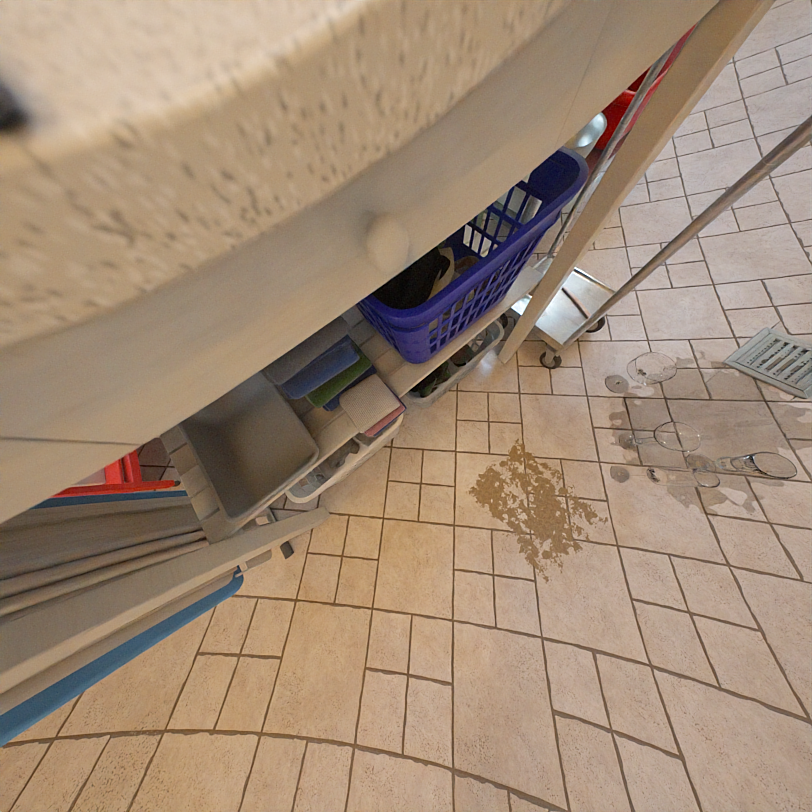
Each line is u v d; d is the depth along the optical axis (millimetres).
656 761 646
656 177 1286
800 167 1200
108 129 62
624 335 1017
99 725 758
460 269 602
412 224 177
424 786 655
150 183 69
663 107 352
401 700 699
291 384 406
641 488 822
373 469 914
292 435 540
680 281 1079
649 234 1179
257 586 818
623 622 717
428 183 163
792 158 1221
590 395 944
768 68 1407
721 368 941
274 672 744
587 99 221
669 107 349
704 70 325
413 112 95
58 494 703
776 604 721
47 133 60
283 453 528
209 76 66
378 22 77
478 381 1002
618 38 203
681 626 710
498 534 807
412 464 907
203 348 143
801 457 828
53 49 69
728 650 695
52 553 431
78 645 312
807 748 652
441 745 670
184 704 747
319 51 73
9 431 125
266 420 558
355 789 664
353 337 621
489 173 194
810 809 631
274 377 352
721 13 309
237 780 692
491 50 102
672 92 343
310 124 79
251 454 533
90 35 71
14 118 61
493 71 108
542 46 160
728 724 660
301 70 72
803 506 787
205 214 77
